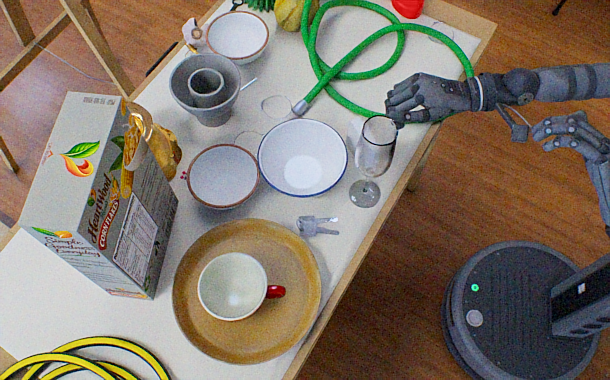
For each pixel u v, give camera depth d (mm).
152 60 2150
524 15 2274
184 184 937
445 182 1905
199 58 947
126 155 671
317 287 833
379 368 1614
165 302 842
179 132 987
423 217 1842
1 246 882
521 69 846
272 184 870
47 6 2291
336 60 1066
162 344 812
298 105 988
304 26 1019
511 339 1441
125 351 807
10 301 839
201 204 920
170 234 894
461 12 1127
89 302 841
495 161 1945
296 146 962
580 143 617
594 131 640
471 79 848
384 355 1632
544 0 2318
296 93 1029
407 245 1795
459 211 1853
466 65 1044
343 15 1120
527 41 2207
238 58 997
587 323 1278
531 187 1897
